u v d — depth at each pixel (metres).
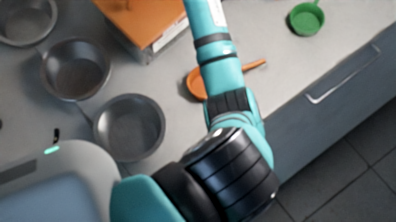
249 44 1.596
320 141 2.172
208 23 1.239
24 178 0.579
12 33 1.612
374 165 2.402
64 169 0.565
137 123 1.513
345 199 2.351
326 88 1.756
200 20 1.243
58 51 1.544
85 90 1.548
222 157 0.846
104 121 1.481
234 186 0.844
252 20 1.623
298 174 2.390
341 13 1.629
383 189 2.365
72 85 1.553
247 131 0.924
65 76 1.563
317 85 1.683
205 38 1.234
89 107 1.532
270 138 1.764
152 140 1.496
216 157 0.845
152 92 1.546
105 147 1.438
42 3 1.619
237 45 1.595
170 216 0.783
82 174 0.560
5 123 1.518
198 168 0.847
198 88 1.546
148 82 1.557
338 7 1.637
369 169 2.396
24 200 0.547
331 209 2.337
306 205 2.343
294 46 1.593
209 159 0.844
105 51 1.531
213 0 1.259
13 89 1.553
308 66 1.571
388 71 2.060
